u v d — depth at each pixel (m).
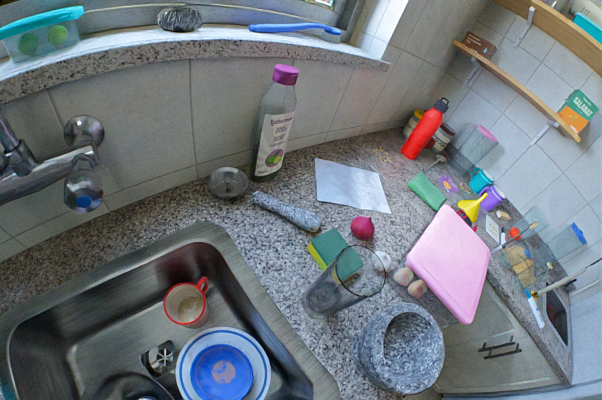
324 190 0.514
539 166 0.673
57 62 0.120
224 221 0.395
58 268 0.224
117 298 0.297
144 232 0.327
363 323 0.347
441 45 0.632
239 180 0.453
